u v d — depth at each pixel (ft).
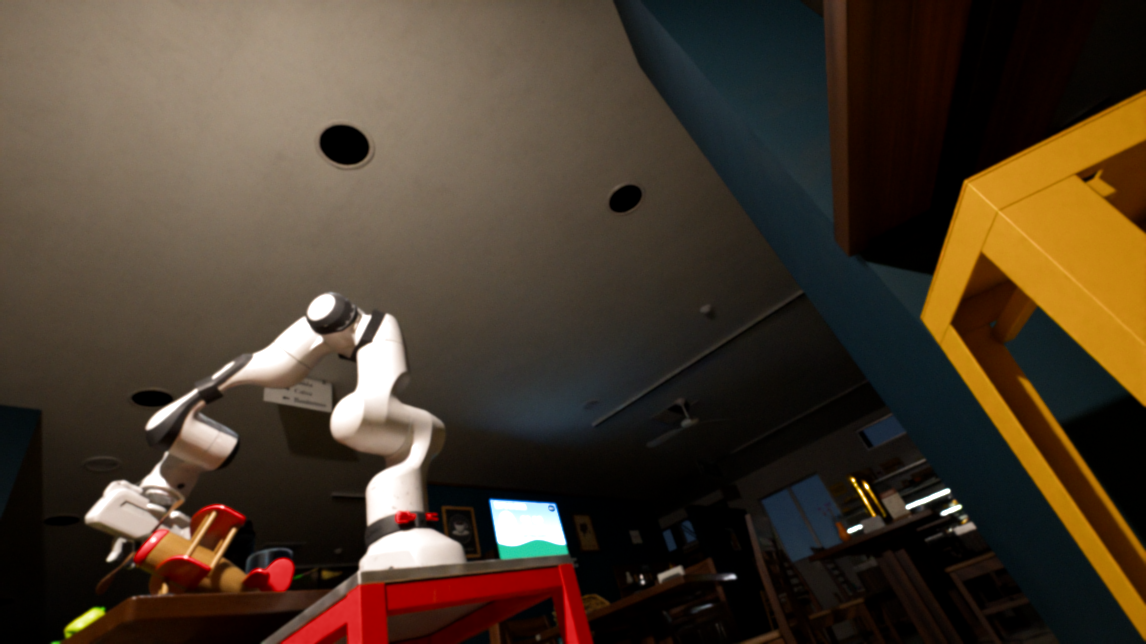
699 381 18.283
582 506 18.935
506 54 7.361
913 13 1.933
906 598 10.278
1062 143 1.511
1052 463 1.964
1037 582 3.224
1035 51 2.263
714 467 24.104
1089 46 10.528
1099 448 2.311
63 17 5.691
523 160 8.861
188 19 6.017
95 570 16.679
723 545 25.769
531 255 10.777
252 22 6.214
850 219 2.880
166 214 7.824
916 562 13.269
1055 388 2.474
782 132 3.867
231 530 2.957
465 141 8.265
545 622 9.877
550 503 17.284
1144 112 1.453
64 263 7.988
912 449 26.356
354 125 7.536
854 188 2.669
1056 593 3.021
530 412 16.486
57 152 6.735
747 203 5.642
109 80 6.272
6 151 6.562
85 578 16.937
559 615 2.698
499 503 15.509
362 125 7.589
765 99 4.082
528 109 8.133
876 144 2.450
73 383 10.008
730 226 11.872
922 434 3.915
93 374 9.969
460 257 10.251
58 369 9.626
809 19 4.244
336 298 3.825
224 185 7.720
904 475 26.236
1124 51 10.940
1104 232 1.342
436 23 6.789
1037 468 1.906
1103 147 1.453
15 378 9.508
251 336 10.354
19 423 9.957
